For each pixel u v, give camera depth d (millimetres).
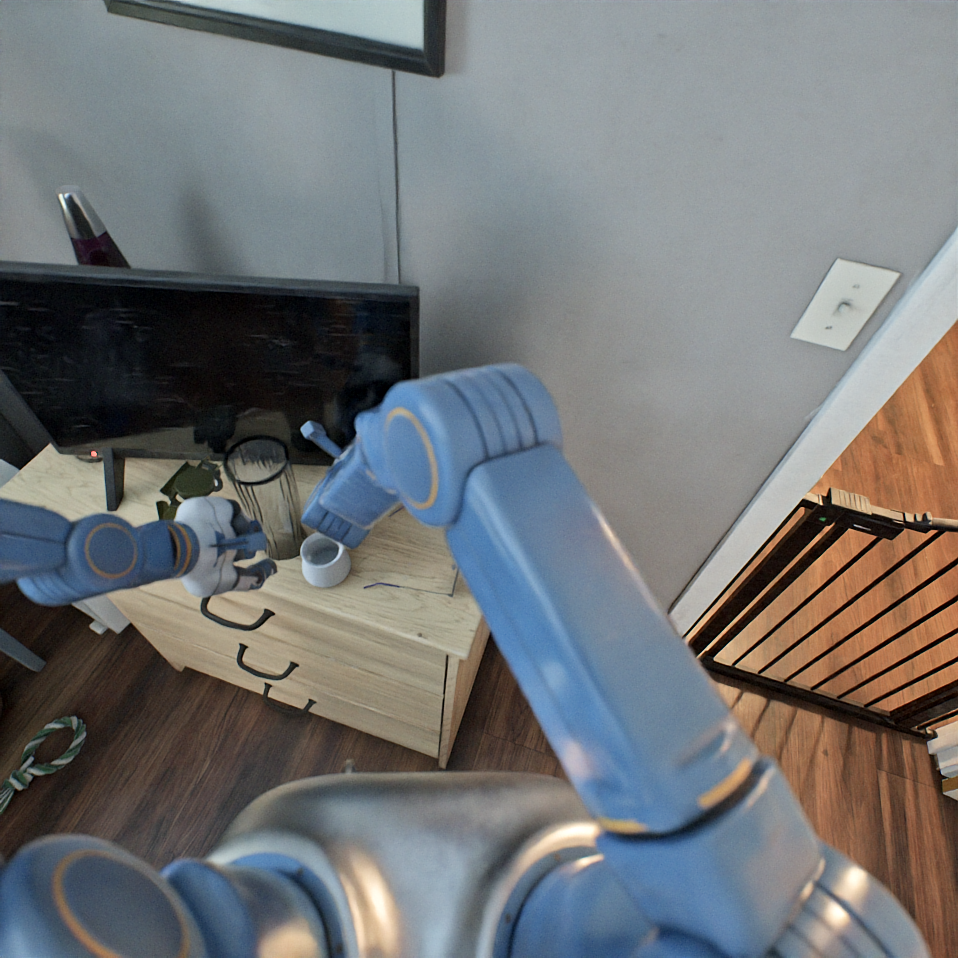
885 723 1554
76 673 1491
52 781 1335
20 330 702
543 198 715
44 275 645
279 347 728
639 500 1076
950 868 1369
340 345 726
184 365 749
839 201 620
